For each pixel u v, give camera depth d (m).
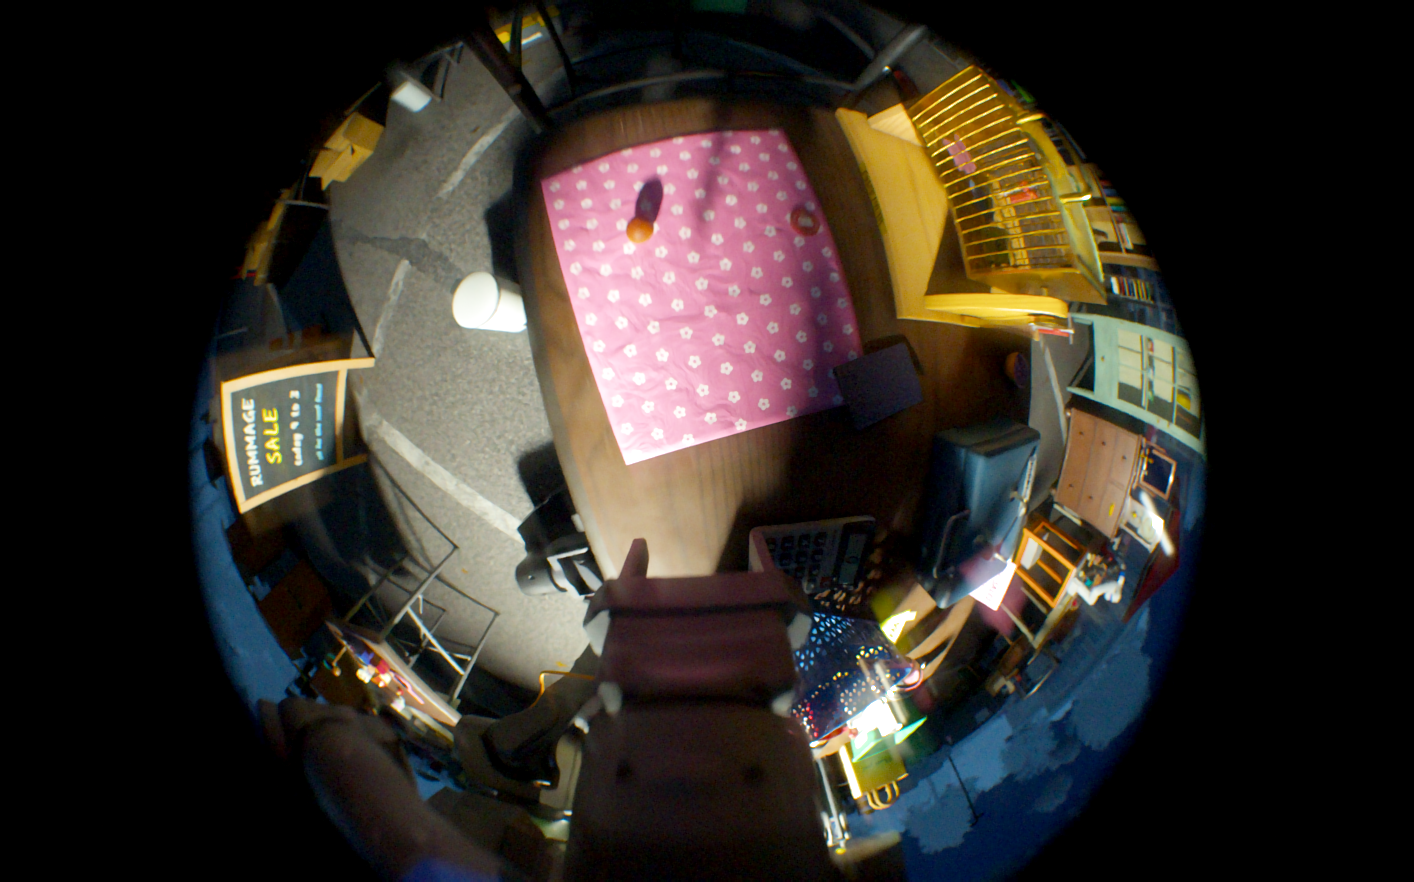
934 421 0.293
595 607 0.134
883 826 25.711
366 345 0.732
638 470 0.300
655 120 0.147
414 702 0.659
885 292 0.235
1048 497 1.334
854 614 0.412
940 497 0.304
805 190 0.190
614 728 0.068
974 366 0.264
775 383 0.272
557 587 0.852
